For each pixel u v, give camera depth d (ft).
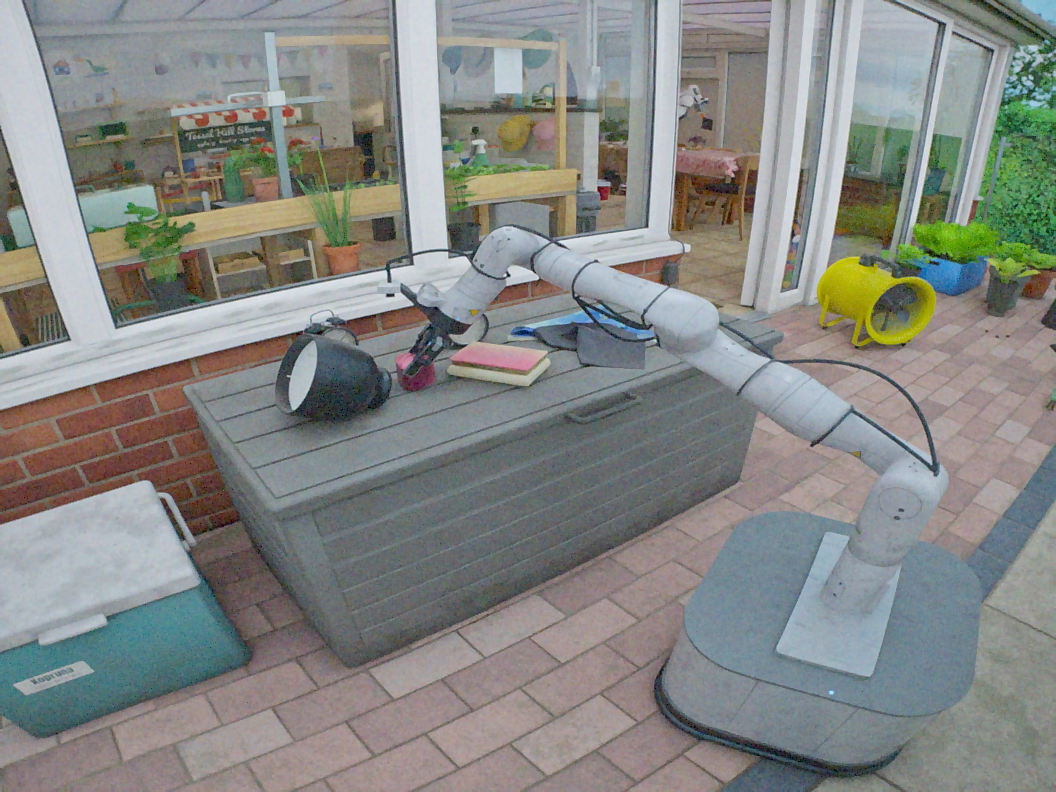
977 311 10.399
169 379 4.213
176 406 4.340
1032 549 4.459
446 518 3.490
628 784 2.909
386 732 3.255
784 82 7.799
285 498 2.785
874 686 2.499
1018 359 8.290
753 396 2.830
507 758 3.099
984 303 10.936
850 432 2.661
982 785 2.654
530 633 4.043
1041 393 7.231
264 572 4.556
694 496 5.215
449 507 3.459
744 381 2.876
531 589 4.441
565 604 4.295
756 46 16.309
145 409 4.198
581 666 3.761
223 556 4.711
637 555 4.764
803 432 2.721
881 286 7.960
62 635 2.655
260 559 4.696
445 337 3.533
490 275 3.322
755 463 5.917
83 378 3.719
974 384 7.484
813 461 5.917
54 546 3.177
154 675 3.248
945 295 11.269
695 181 20.225
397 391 3.749
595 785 2.913
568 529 4.286
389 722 3.328
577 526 4.334
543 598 4.370
